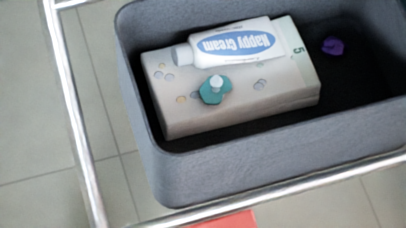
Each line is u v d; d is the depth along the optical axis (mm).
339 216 1369
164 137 1242
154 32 1245
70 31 1507
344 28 1333
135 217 1361
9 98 1447
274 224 1361
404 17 1182
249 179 1185
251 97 1226
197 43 1223
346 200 1381
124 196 1376
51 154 1405
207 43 1229
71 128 1109
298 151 1161
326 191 1387
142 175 1393
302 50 1262
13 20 1515
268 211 1370
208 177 1147
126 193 1378
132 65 1290
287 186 1198
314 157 1188
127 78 1159
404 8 1527
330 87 1288
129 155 1407
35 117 1433
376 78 1296
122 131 1426
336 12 1332
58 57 1079
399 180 1398
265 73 1244
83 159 1122
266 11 1280
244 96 1227
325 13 1326
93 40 1500
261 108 1241
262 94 1229
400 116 1165
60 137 1418
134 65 1292
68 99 1096
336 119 1120
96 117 1436
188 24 1253
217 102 1209
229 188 1189
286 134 1114
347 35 1328
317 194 1385
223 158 1117
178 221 1174
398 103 1134
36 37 1500
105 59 1484
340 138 1165
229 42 1241
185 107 1217
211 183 1163
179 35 1267
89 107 1443
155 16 1217
